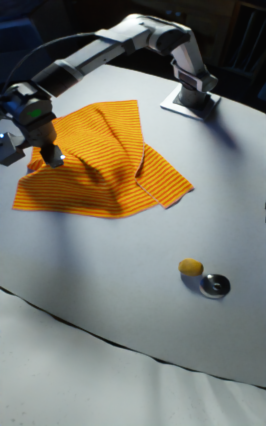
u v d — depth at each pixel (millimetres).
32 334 471
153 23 324
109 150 656
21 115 344
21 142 461
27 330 473
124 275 643
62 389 306
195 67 511
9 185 702
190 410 351
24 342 420
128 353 575
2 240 669
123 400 335
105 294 634
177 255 649
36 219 678
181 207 674
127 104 743
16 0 970
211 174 690
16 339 412
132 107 740
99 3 1266
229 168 692
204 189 682
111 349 575
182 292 630
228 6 975
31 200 688
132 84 763
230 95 1699
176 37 344
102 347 562
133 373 461
